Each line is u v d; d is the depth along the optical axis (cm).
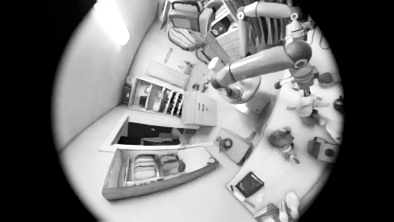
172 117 214.1
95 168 23.5
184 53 193.9
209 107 183.2
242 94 63.5
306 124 24.3
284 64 10.1
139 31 87.5
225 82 25.7
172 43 163.1
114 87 92.3
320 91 17.7
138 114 137.7
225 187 56.6
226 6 49.3
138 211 19.2
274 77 98.2
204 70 256.6
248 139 121.0
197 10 15.9
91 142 34.9
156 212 23.0
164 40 148.5
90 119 46.2
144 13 63.3
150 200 28.4
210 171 75.6
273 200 23.9
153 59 155.6
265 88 111.7
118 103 126.8
